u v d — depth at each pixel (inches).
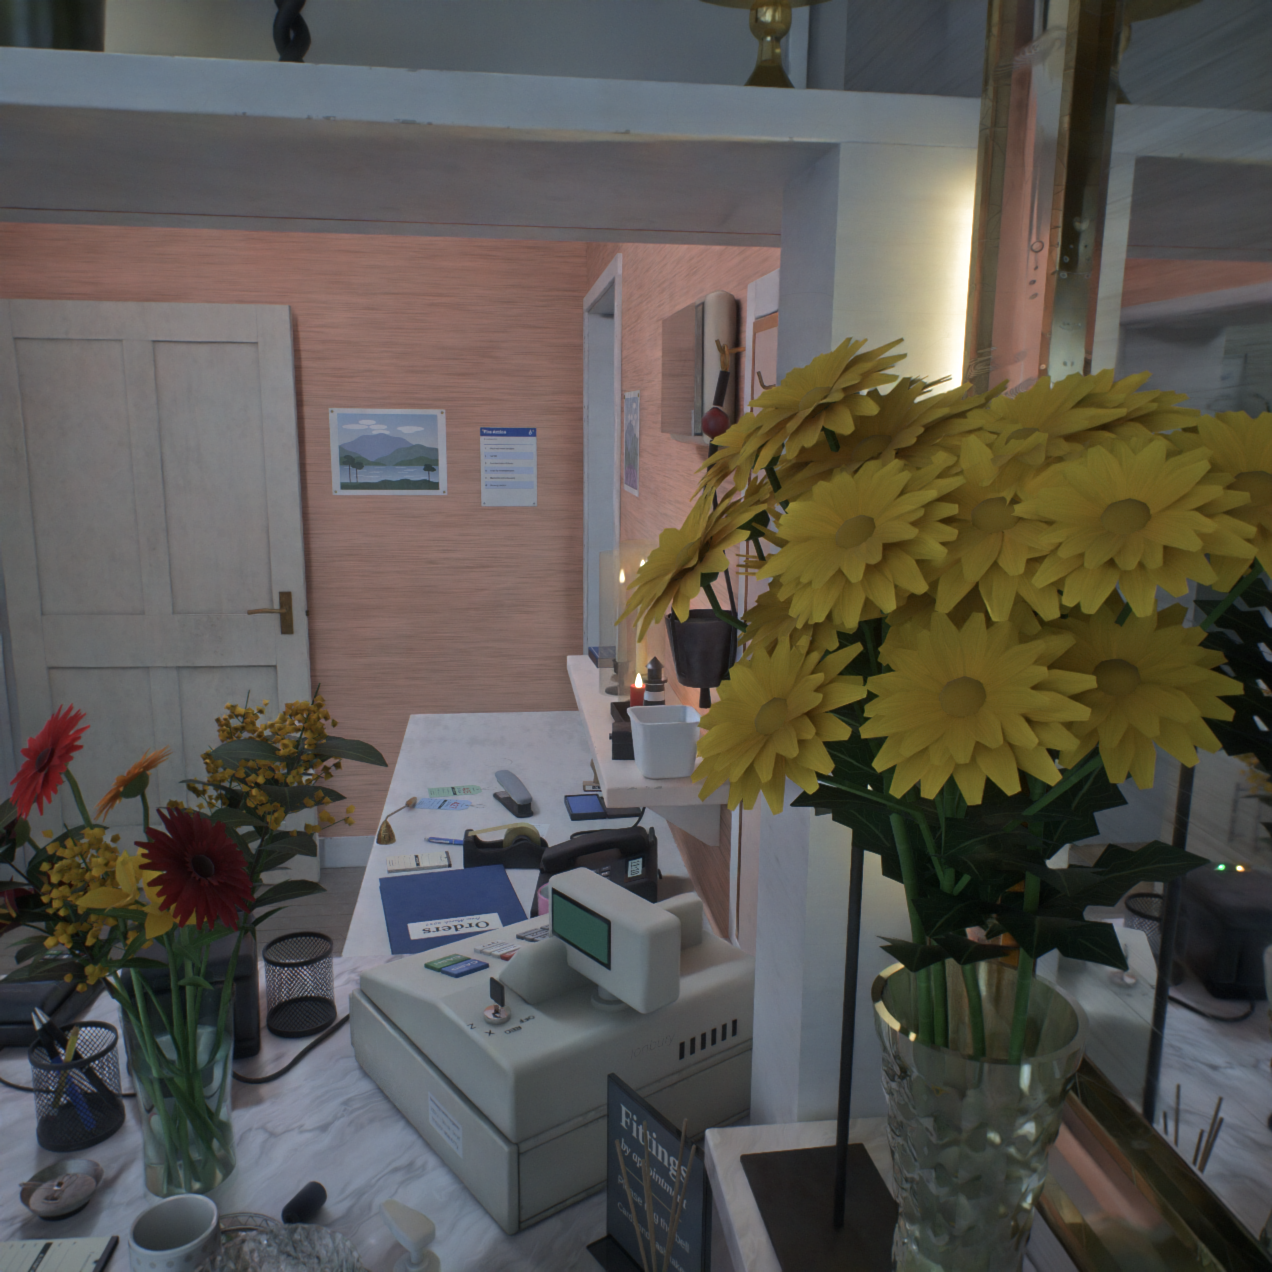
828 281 27.75
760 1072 36.44
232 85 24.71
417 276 148.12
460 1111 40.87
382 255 147.03
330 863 162.47
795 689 14.37
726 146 27.14
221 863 31.43
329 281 146.84
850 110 26.52
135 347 140.30
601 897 41.18
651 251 88.84
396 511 153.99
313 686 157.43
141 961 36.43
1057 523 12.08
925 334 27.84
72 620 146.40
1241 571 11.51
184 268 144.27
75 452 142.68
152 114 24.89
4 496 142.44
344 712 158.76
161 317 139.86
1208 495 11.49
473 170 30.11
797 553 13.60
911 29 32.80
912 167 26.97
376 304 148.17
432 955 49.08
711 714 15.22
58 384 140.84
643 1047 41.48
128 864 33.63
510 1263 37.85
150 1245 35.71
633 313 100.90
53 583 145.73
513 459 154.43
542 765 98.11
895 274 27.44
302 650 150.02
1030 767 12.12
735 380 57.89
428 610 157.35
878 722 12.79
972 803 12.28
